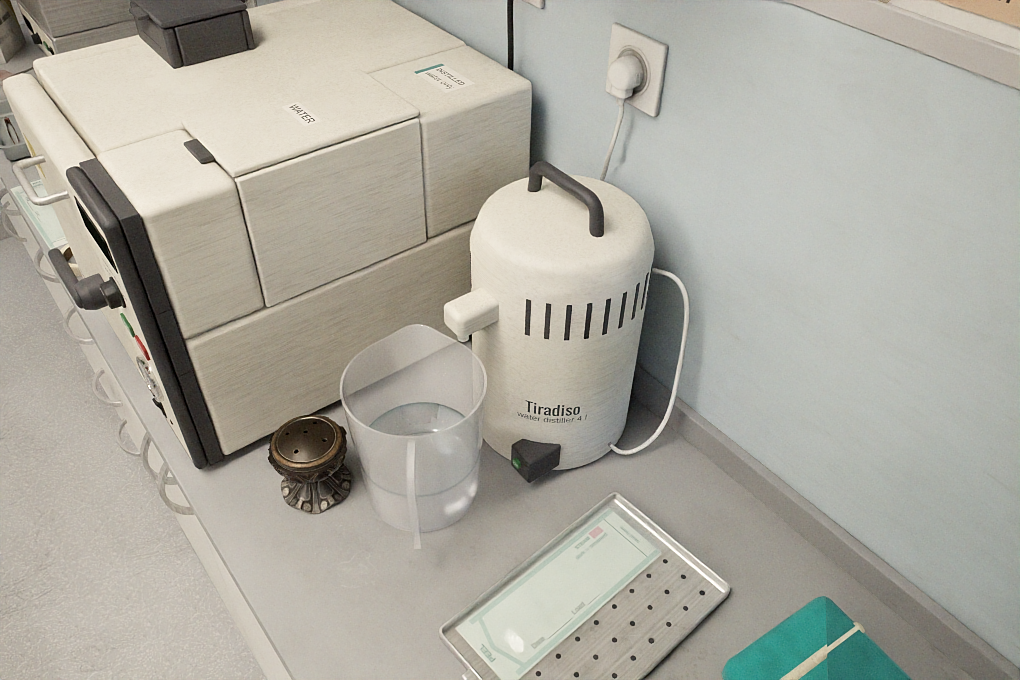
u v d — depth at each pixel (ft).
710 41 2.740
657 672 2.890
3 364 8.155
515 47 3.606
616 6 3.018
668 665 2.910
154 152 2.942
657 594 3.106
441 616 3.037
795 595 3.122
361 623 3.011
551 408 3.257
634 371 3.804
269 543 3.258
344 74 3.364
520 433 3.404
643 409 3.827
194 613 6.202
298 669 2.878
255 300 3.144
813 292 2.829
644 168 3.259
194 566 6.502
